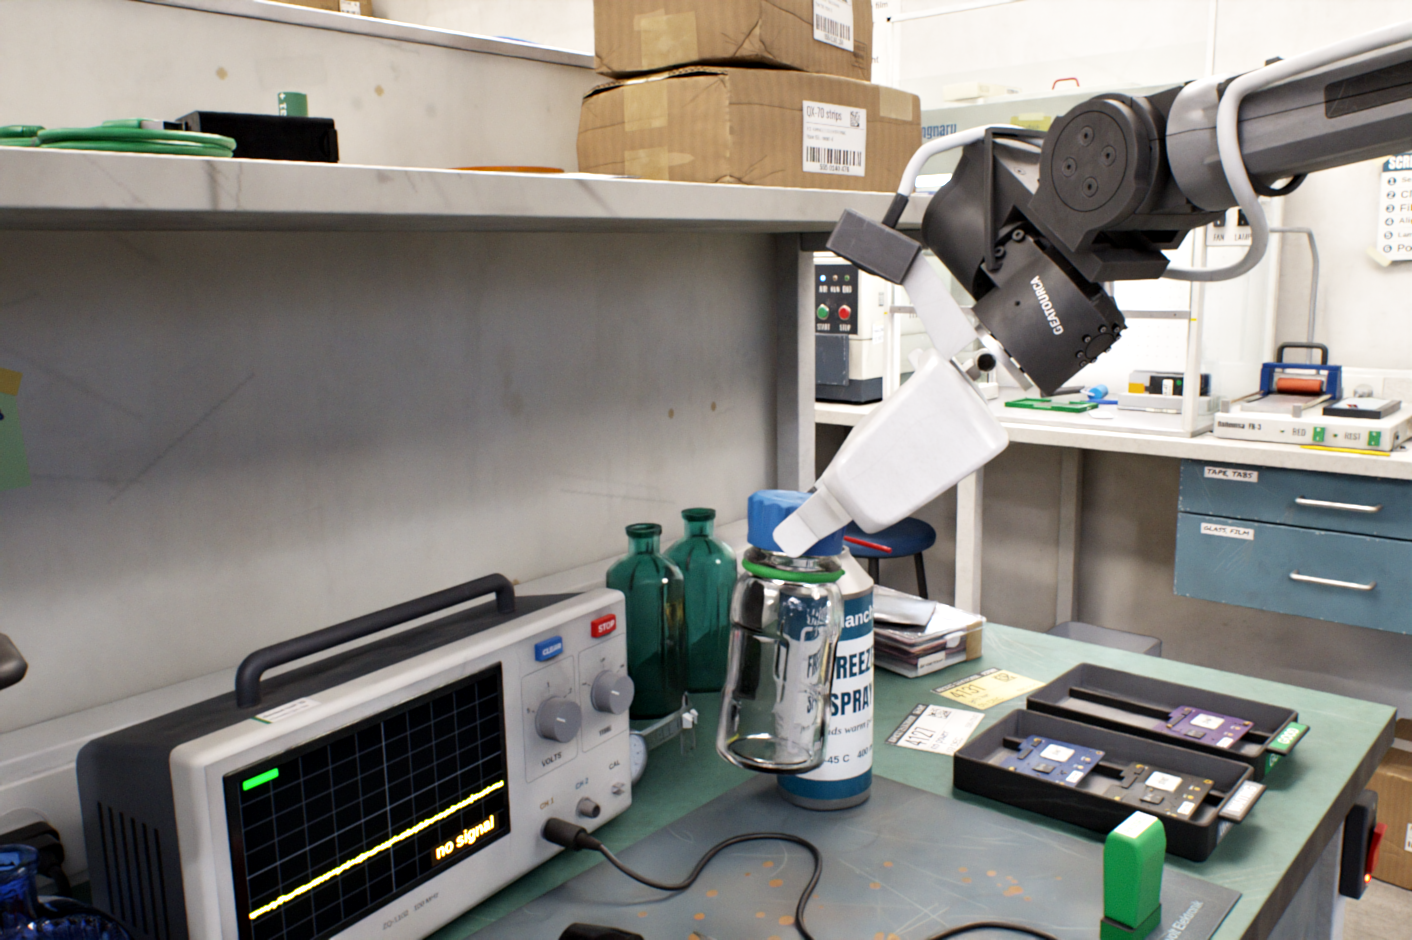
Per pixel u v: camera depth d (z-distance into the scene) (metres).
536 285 0.983
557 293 1.001
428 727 0.606
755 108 0.811
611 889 0.676
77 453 0.717
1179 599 2.762
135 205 0.456
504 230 0.885
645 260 1.079
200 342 0.768
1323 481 1.975
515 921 0.646
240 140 0.644
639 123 0.856
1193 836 0.695
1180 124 0.471
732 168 0.804
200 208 0.475
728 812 0.767
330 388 0.845
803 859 0.706
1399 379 2.333
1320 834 0.752
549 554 1.026
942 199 0.596
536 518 1.010
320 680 0.612
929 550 3.196
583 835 0.678
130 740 0.549
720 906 0.657
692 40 0.820
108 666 0.745
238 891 0.520
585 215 0.637
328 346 0.840
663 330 1.108
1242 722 0.870
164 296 0.747
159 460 0.756
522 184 0.601
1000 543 3.050
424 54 0.875
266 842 0.530
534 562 1.014
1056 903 0.654
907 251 0.560
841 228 0.565
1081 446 2.216
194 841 0.508
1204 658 2.745
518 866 0.677
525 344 0.980
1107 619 2.888
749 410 1.222
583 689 0.711
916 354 0.576
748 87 0.807
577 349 1.026
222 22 0.757
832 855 0.710
